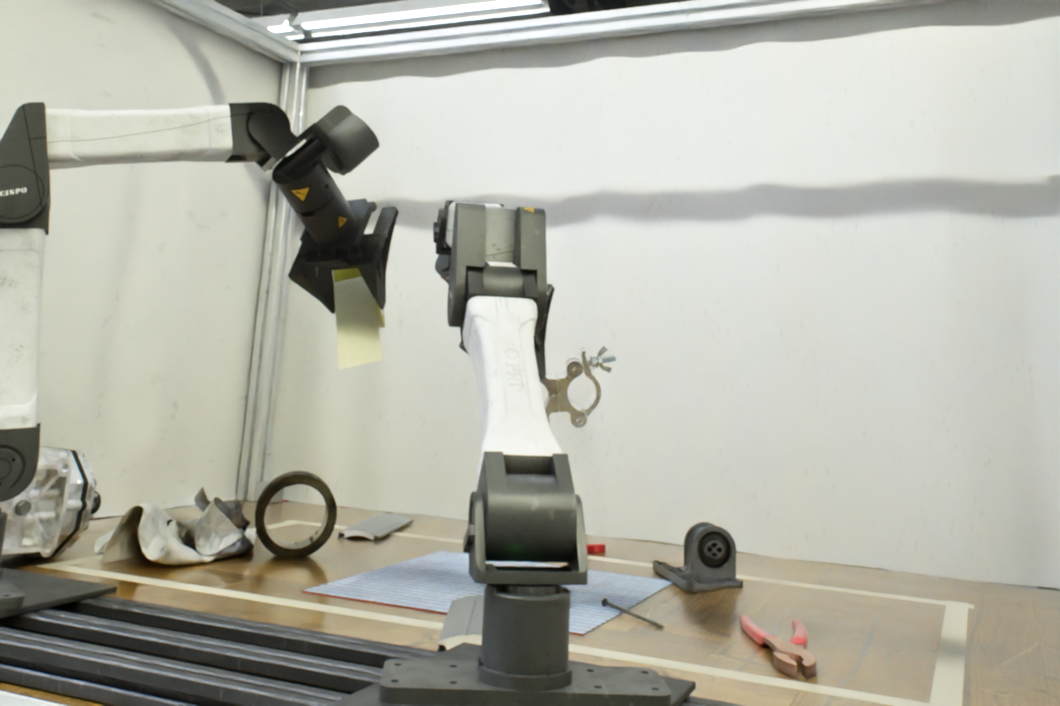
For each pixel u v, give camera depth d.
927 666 0.995
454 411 1.869
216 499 1.386
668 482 1.685
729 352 1.690
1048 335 1.510
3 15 1.558
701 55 1.823
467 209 1.007
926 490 1.521
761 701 0.858
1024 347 1.522
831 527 1.568
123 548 1.326
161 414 1.801
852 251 1.643
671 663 0.959
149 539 1.314
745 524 1.620
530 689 0.701
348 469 1.933
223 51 1.997
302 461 1.976
